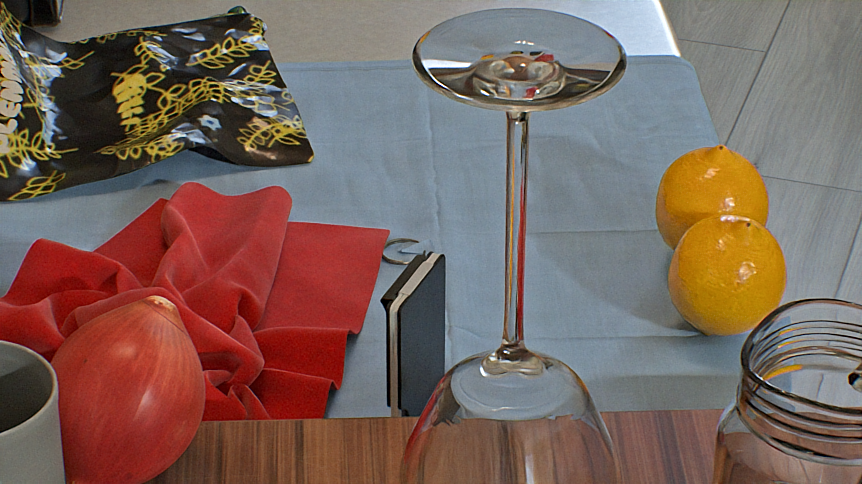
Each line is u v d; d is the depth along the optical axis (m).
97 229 1.430
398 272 1.393
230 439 1.148
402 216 1.443
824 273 2.944
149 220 1.436
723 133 3.220
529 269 1.396
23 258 1.404
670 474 1.127
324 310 1.359
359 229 1.428
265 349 1.314
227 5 1.667
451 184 1.471
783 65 3.374
